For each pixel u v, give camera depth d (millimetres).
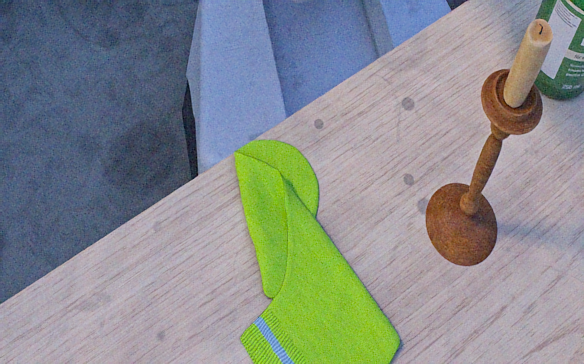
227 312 556
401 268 572
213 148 1231
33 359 540
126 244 578
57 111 1714
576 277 570
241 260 573
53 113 1712
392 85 641
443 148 616
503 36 664
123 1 1848
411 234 584
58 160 1661
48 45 1791
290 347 543
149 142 1682
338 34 1429
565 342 549
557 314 558
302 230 572
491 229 579
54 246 1575
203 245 578
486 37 664
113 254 574
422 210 592
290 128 622
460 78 645
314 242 570
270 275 558
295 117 627
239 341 547
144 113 1714
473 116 629
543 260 576
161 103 1726
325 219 588
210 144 1234
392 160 611
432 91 639
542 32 425
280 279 560
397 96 637
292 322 550
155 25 1819
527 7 678
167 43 1797
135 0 1850
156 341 546
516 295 564
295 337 546
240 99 1271
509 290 565
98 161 1661
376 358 539
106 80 1751
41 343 545
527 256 577
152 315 554
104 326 550
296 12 1450
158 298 560
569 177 606
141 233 582
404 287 565
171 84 1748
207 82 1286
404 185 601
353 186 601
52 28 1812
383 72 647
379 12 1373
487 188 601
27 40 1796
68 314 554
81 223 1598
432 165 609
